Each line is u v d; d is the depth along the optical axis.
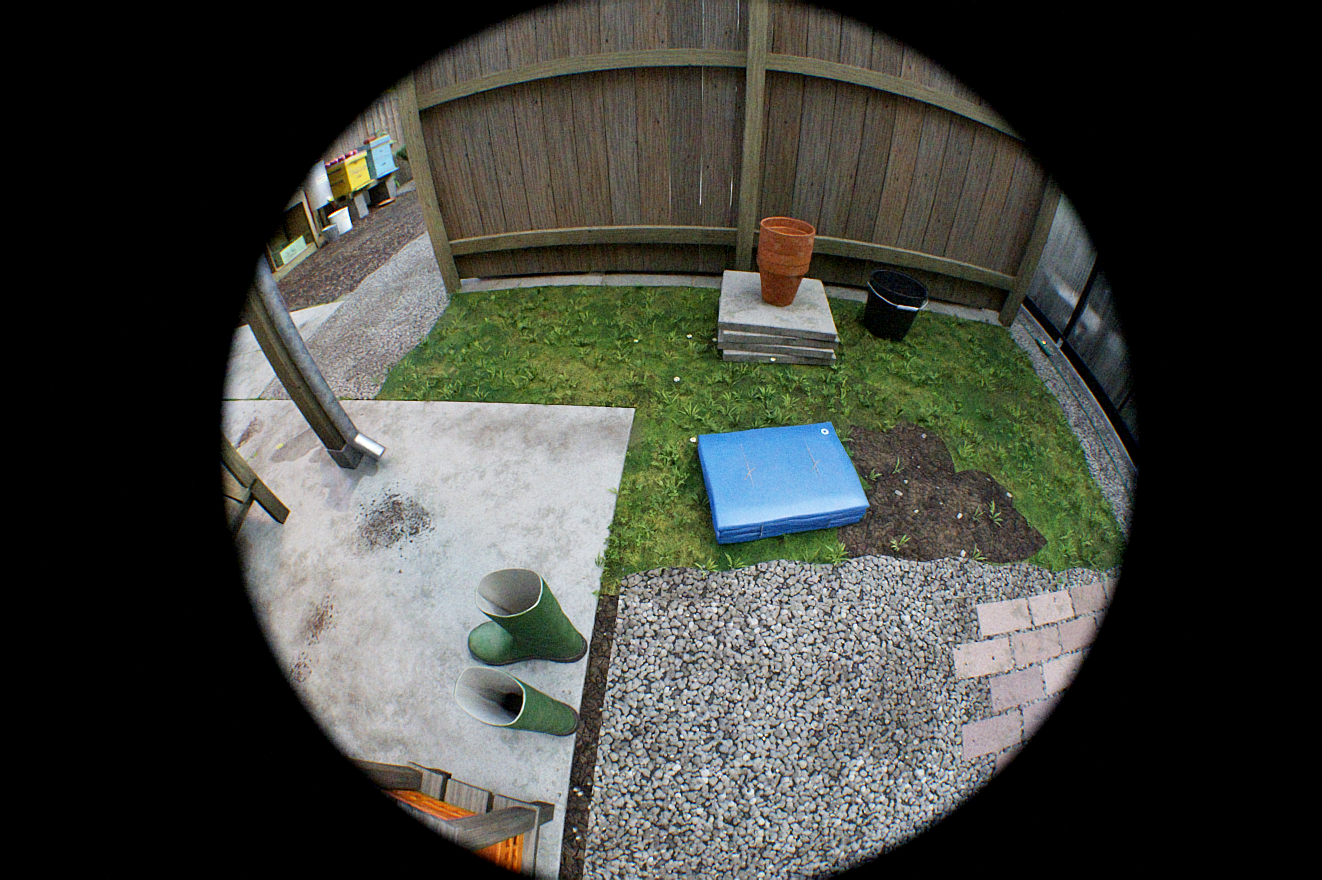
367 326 1.879
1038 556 0.961
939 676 0.787
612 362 1.563
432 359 1.622
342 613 0.867
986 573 0.956
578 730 0.749
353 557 0.989
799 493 1.054
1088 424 1.358
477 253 1.962
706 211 1.763
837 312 1.829
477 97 1.316
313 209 3.168
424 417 1.378
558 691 0.804
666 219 1.808
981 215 1.529
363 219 3.864
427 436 1.315
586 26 1.098
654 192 1.708
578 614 0.931
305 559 0.961
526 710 0.483
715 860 0.551
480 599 0.613
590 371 1.529
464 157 1.546
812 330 1.435
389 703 0.729
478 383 1.491
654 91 1.343
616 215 1.803
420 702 0.747
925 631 0.870
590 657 0.864
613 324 1.741
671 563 1.026
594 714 0.775
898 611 0.913
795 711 0.774
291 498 1.113
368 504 1.118
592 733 0.746
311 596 0.883
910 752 0.674
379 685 0.755
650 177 1.653
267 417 1.414
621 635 0.900
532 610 0.579
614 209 1.780
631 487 1.182
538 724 0.541
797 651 0.867
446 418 1.372
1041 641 0.790
